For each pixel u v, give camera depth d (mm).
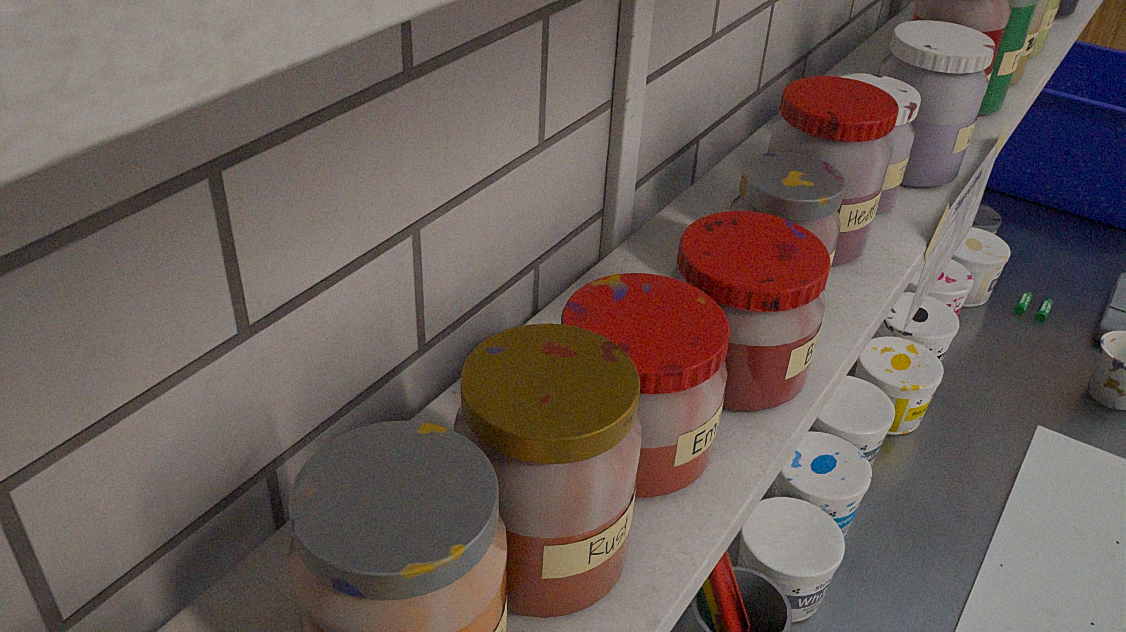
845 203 667
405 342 551
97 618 426
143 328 388
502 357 426
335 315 489
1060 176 1670
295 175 429
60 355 360
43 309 347
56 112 108
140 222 368
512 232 607
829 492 1029
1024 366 1349
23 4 101
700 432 498
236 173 399
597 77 626
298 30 133
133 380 394
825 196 599
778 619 899
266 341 453
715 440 556
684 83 744
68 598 408
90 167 342
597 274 686
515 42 533
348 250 478
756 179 613
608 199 696
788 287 527
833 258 695
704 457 518
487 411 398
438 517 352
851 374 1319
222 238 406
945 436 1228
